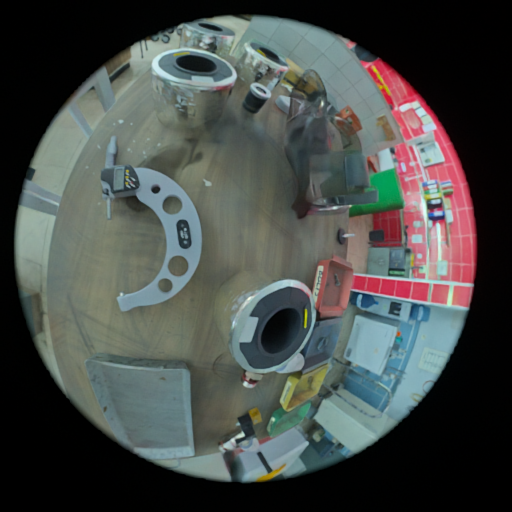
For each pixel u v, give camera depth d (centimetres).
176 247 18.3
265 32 47.3
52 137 39.0
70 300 11.6
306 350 26.5
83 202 12.9
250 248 24.4
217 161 22.0
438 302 64.9
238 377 23.0
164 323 18.2
